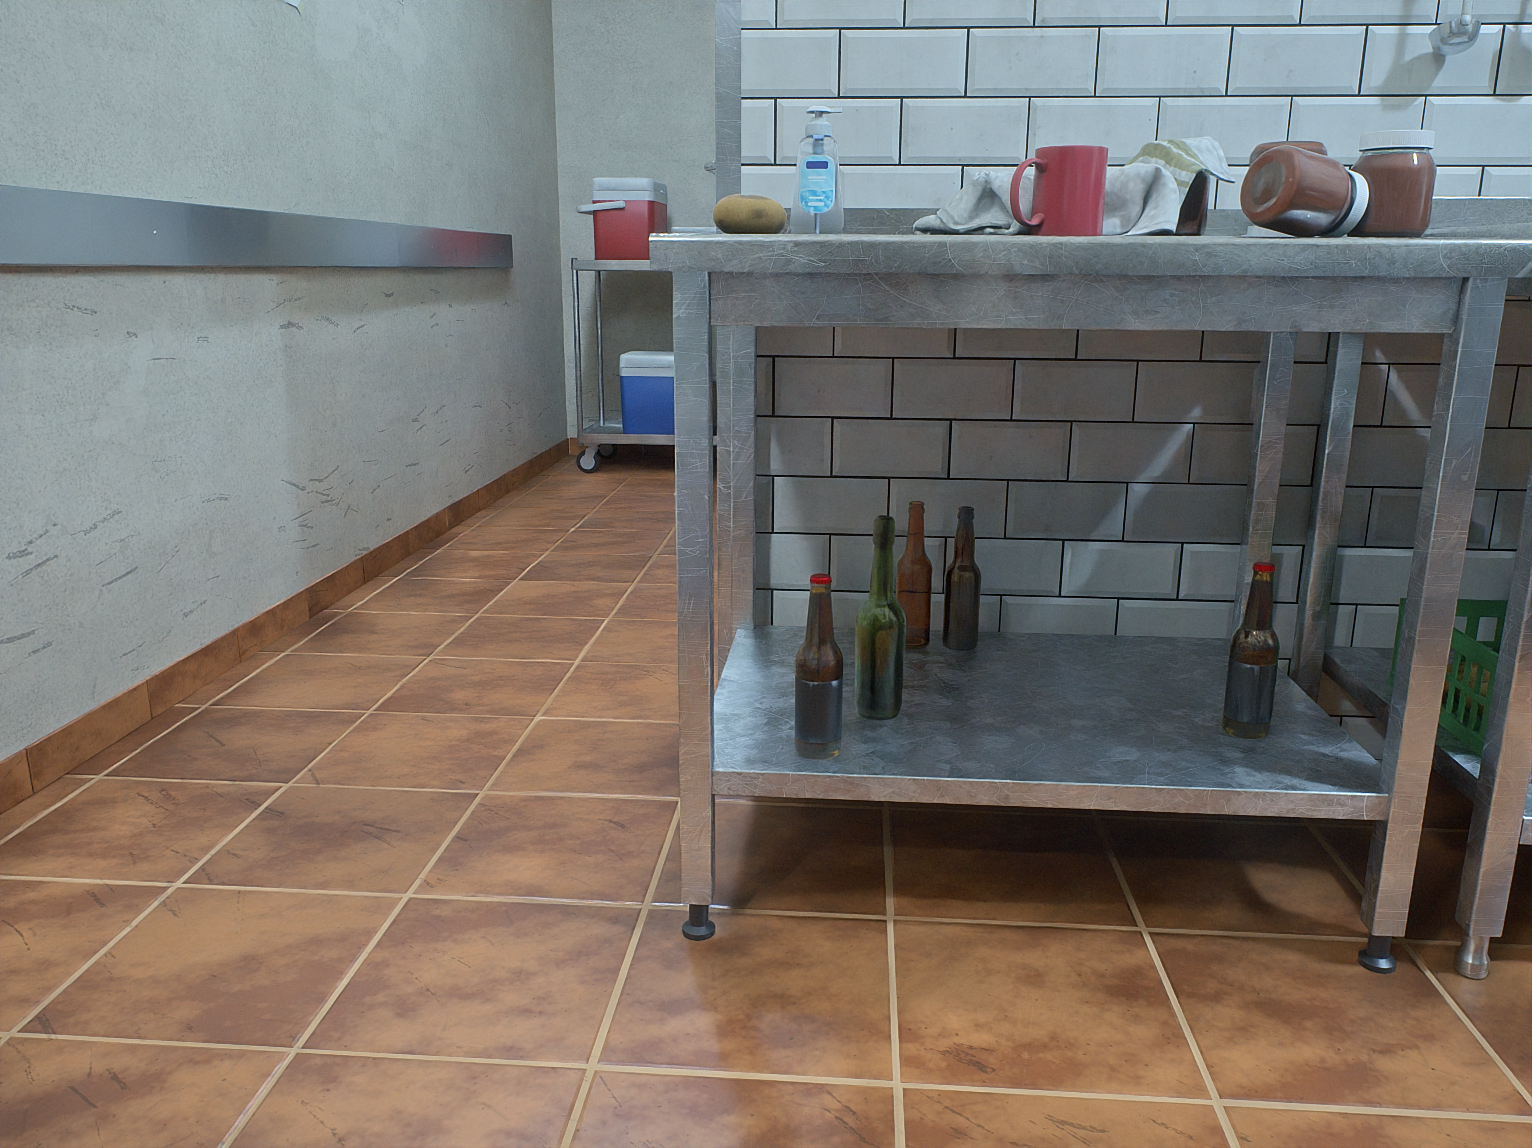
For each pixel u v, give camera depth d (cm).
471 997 139.7
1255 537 193.4
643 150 508.9
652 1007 138.0
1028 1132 118.4
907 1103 122.4
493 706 232.1
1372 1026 135.4
